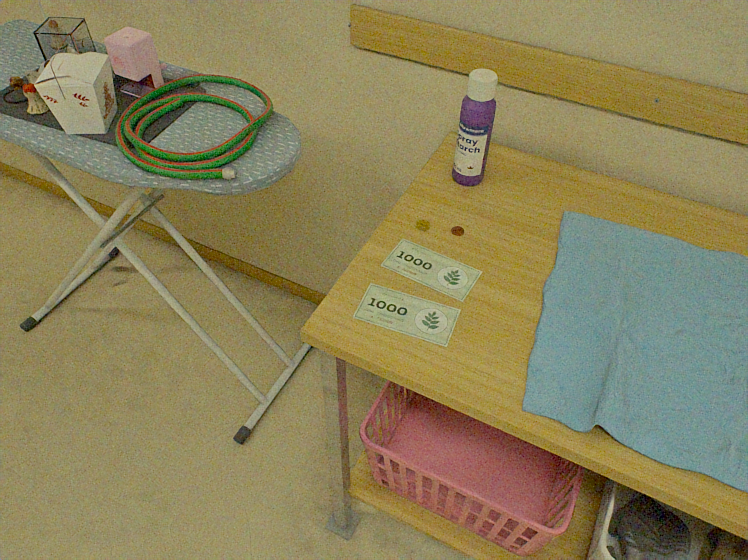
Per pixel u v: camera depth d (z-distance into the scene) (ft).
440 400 2.732
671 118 3.379
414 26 3.746
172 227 5.143
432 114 4.170
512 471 4.474
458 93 3.964
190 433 5.400
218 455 5.258
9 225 7.265
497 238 3.382
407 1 3.709
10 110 3.857
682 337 2.902
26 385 5.731
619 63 3.360
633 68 3.333
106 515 4.896
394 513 4.273
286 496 5.013
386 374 2.806
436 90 4.028
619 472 2.450
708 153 3.456
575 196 3.641
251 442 5.345
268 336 5.648
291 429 5.435
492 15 3.518
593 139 3.730
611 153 3.736
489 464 4.510
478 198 3.621
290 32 4.280
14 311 6.351
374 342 2.878
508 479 4.431
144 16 4.858
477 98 3.277
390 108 4.305
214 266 6.824
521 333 2.923
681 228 3.451
